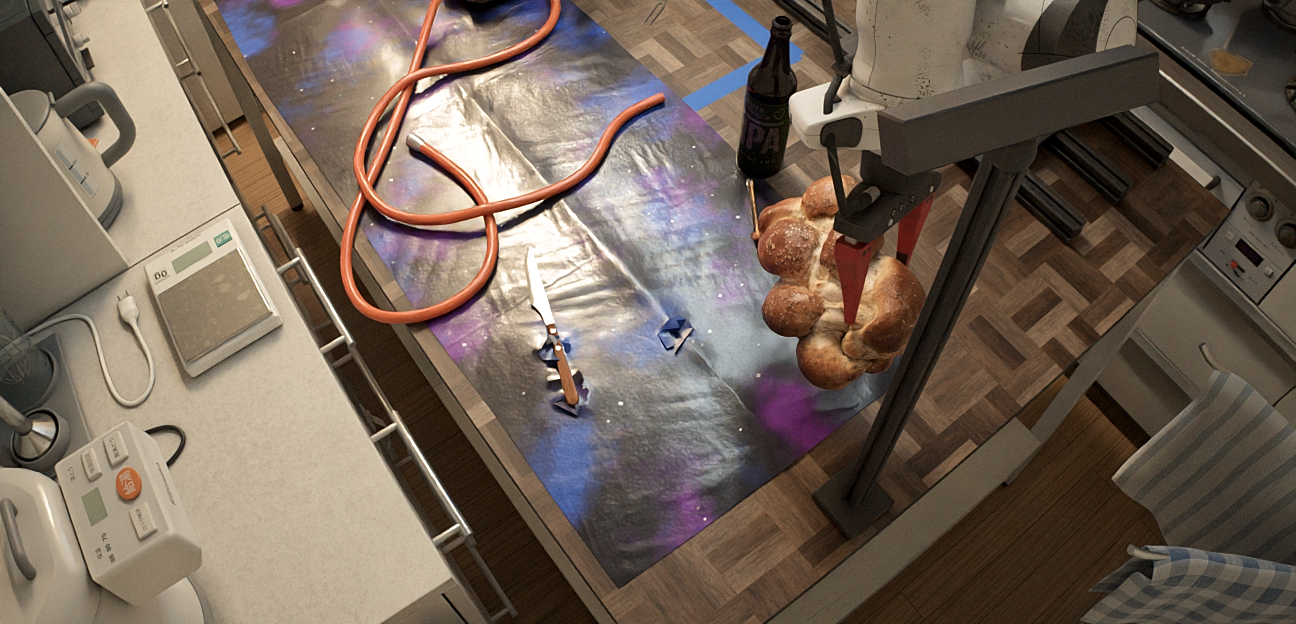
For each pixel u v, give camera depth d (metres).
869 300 0.768
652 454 0.932
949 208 1.092
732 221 1.084
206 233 1.091
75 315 1.052
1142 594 0.652
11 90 1.103
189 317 1.018
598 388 0.971
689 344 0.997
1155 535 1.793
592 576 0.867
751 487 0.911
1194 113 1.299
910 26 0.603
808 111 0.668
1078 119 0.435
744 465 0.923
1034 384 0.963
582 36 1.263
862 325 0.759
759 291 1.032
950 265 0.553
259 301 1.027
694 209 1.094
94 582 0.639
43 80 1.127
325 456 0.954
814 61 1.230
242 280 1.044
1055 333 0.996
